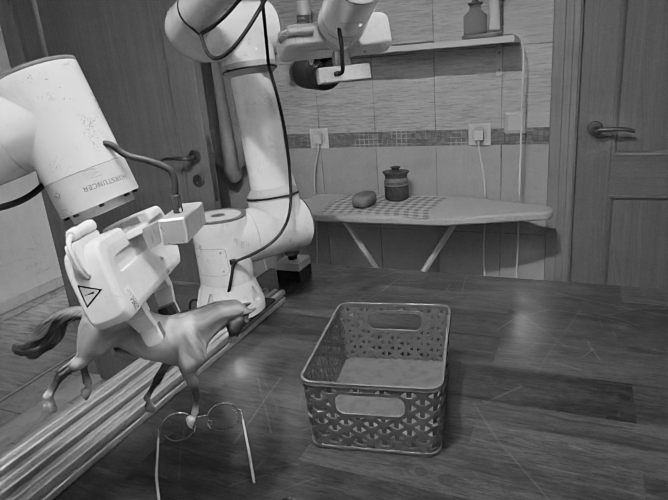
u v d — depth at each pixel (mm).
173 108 2063
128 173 555
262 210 1207
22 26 2248
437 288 1346
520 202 2162
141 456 834
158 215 637
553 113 2006
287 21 2291
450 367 1003
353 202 2126
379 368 1007
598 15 1875
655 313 1138
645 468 730
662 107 1895
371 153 2332
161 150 2162
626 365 965
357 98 2281
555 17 1909
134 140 2202
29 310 3691
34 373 2872
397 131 2260
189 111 2040
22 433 2385
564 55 1937
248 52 1137
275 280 1481
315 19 2244
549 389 915
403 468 766
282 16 2292
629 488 700
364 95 2265
